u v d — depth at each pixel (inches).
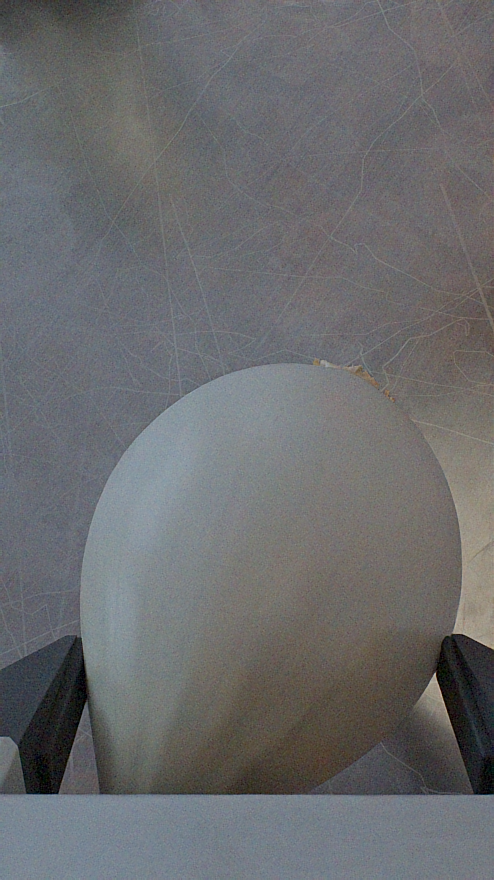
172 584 4.34
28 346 8.19
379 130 8.70
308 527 4.39
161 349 8.03
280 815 2.80
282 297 8.10
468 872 2.57
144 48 9.42
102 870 2.60
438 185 8.39
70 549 7.41
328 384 5.33
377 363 7.76
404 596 4.54
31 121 9.21
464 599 6.92
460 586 5.25
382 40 9.12
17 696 4.27
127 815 2.81
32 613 7.24
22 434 7.86
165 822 2.78
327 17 9.32
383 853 2.64
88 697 4.77
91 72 9.37
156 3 9.65
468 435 7.42
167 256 8.40
